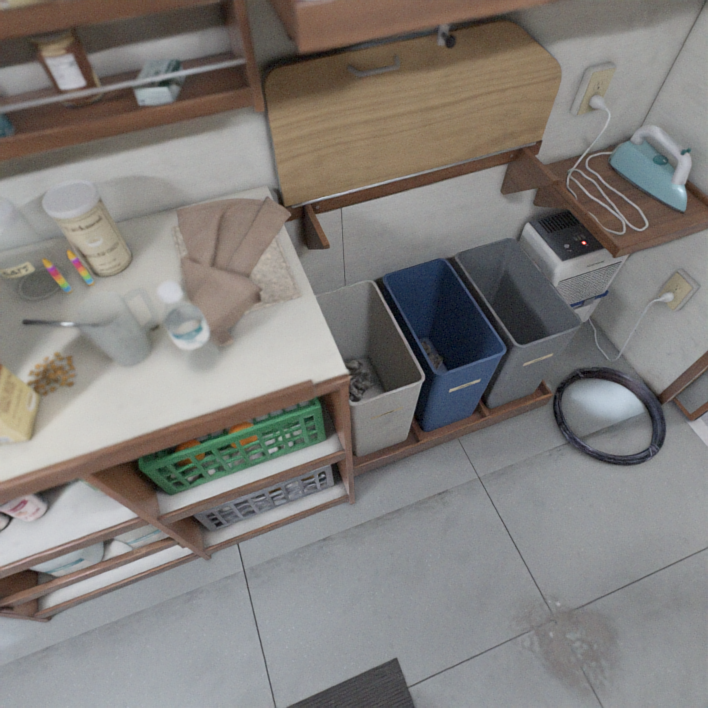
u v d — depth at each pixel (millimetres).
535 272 1588
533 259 1714
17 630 1445
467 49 1085
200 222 1131
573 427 1775
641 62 1337
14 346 950
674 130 1441
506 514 1606
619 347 1944
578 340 1989
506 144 1352
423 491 1654
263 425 1085
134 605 1477
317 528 1593
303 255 1459
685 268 1549
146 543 1467
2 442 826
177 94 857
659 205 1405
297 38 627
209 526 1477
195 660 1394
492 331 1438
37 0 667
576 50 1230
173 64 853
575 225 1672
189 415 858
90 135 800
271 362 917
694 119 1375
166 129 1019
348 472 1358
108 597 1490
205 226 1119
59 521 1132
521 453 1723
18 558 1088
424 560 1532
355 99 1083
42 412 868
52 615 1466
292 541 1572
